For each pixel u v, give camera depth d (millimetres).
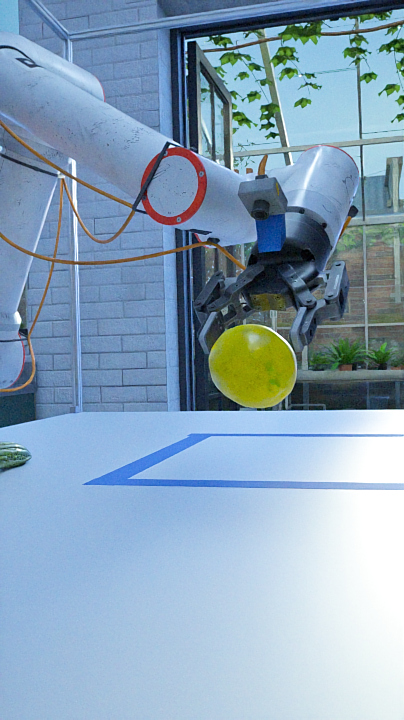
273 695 284
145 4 2676
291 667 309
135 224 2704
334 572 440
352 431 1209
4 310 1067
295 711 271
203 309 654
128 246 2712
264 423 1386
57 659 323
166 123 2756
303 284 613
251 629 353
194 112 2949
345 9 2719
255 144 5433
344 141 5246
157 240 2683
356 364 6068
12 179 1003
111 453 1012
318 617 366
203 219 707
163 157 700
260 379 557
